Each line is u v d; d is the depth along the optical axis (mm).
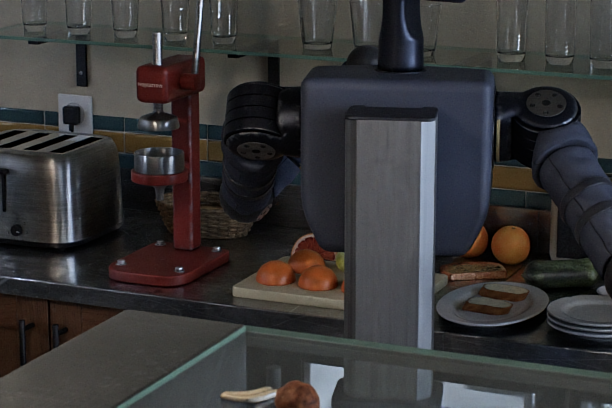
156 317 1728
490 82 2730
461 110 2719
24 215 3648
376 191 2657
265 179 3019
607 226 2622
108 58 3948
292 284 3347
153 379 1552
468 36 3606
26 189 3635
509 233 3525
